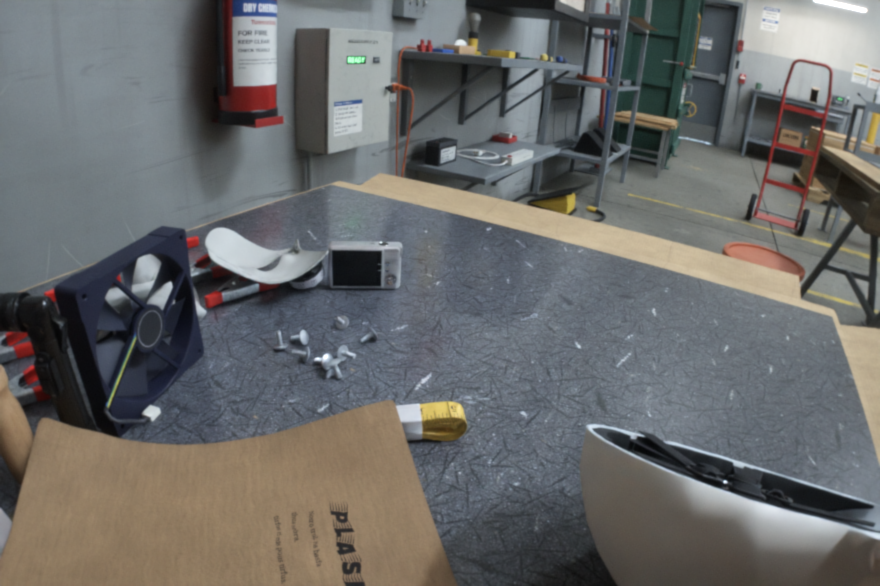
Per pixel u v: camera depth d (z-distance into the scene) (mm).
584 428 439
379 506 339
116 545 279
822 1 5118
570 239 894
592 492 250
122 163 1021
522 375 510
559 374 514
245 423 413
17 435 287
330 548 306
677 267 812
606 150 3124
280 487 348
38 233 885
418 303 635
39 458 295
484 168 2057
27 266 879
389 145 1921
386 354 528
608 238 899
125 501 311
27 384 409
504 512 350
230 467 360
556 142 3644
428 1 1778
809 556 171
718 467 338
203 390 446
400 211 959
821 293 2267
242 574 279
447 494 363
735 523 181
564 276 739
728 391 495
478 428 434
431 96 2080
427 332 574
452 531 332
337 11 1466
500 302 652
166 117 1087
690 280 759
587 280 732
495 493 367
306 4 1351
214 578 273
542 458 403
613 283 728
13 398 289
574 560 312
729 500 184
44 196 878
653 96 4728
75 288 320
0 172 783
